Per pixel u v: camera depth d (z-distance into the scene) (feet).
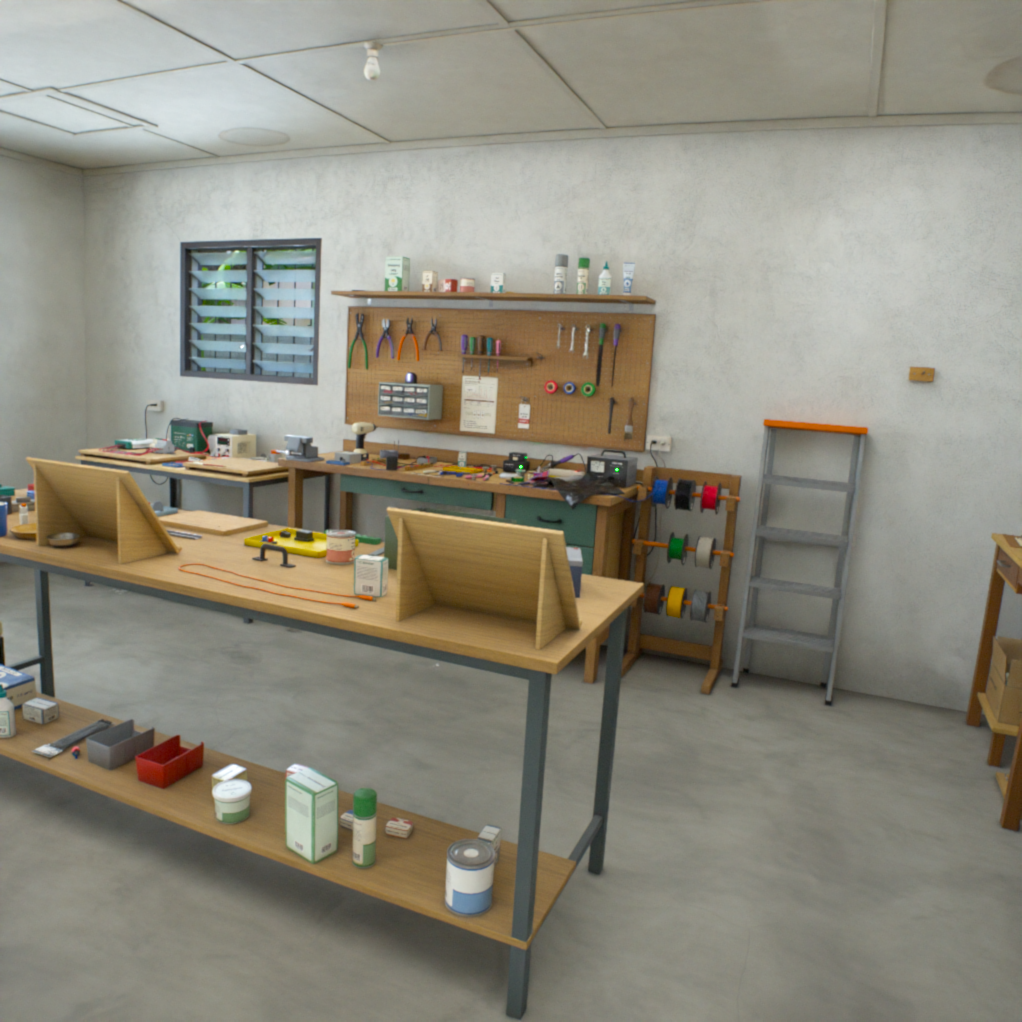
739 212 11.897
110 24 9.251
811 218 11.513
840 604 11.485
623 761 9.538
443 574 5.718
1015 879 7.431
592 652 11.859
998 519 11.068
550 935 6.431
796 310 11.771
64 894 6.471
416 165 13.885
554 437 13.475
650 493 12.502
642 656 13.258
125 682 10.875
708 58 9.452
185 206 16.034
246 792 6.630
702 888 7.153
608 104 11.356
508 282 13.506
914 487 11.455
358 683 11.417
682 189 12.178
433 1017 5.502
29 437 16.707
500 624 5.605
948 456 11.221
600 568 11.633
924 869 7.566
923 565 11.543
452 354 14.016
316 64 10.390
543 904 5.825
